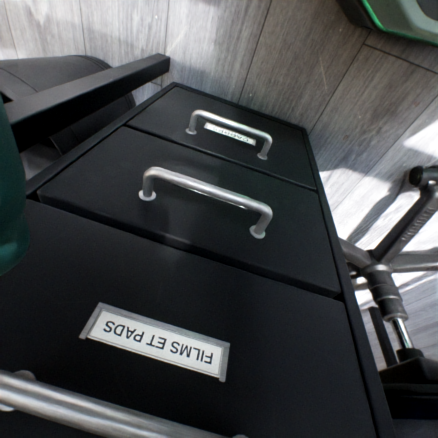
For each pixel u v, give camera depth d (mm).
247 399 129
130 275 162
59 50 519
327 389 143
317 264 220
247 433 118
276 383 138
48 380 112
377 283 585
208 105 446
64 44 508
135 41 478
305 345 160
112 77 316
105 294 148
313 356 156
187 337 143
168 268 174
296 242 234
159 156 277
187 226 210
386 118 484
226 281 180
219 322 156
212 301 165
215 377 132
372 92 457
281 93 491
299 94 486
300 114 513
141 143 286
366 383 154
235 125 321
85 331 130
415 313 951
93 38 489
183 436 85
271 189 292
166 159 276
